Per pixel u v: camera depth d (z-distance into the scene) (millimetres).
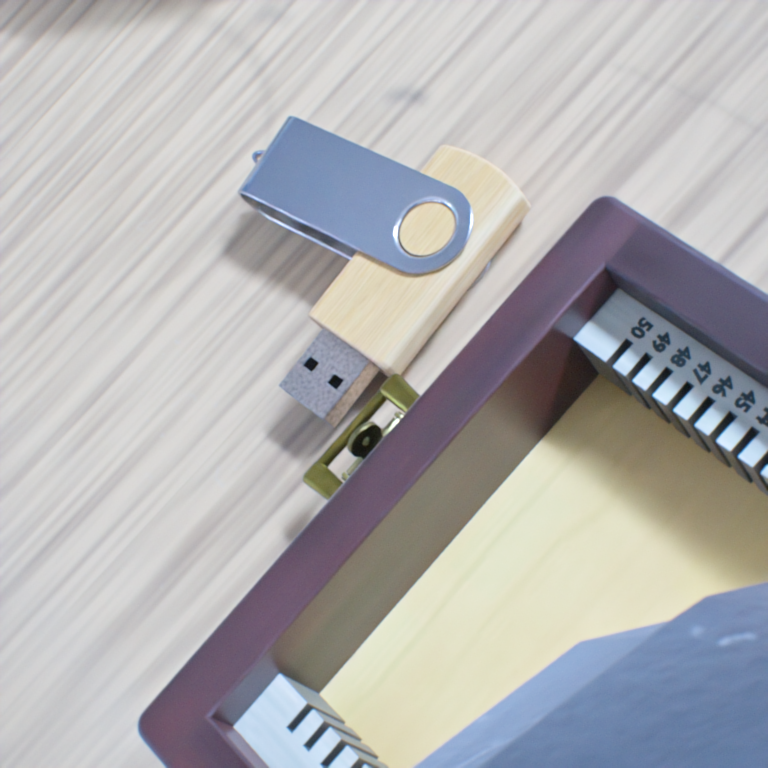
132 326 300
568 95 281
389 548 240
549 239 270
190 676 236
